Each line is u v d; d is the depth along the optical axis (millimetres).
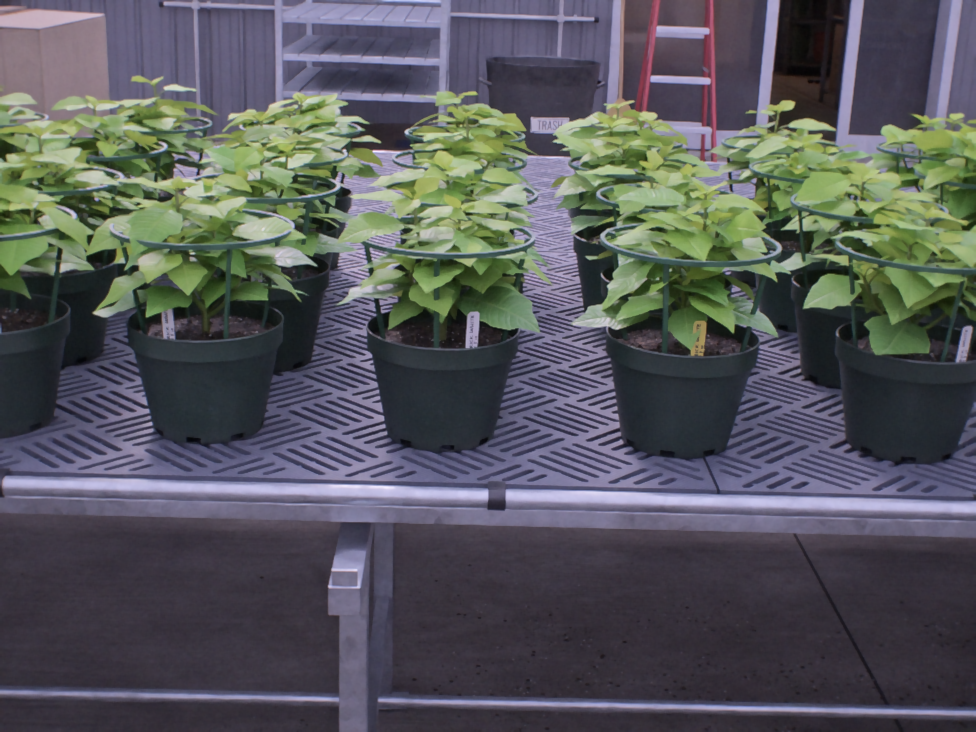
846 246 1993
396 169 3818
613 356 1759
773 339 2324
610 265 2297
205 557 3151
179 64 9090
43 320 1810
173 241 1669
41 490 1624
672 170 2529
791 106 2622
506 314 1723
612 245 1707
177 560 3131
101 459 1691
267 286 1756
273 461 1705
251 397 1753
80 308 2004
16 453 1699
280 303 1988
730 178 2672
